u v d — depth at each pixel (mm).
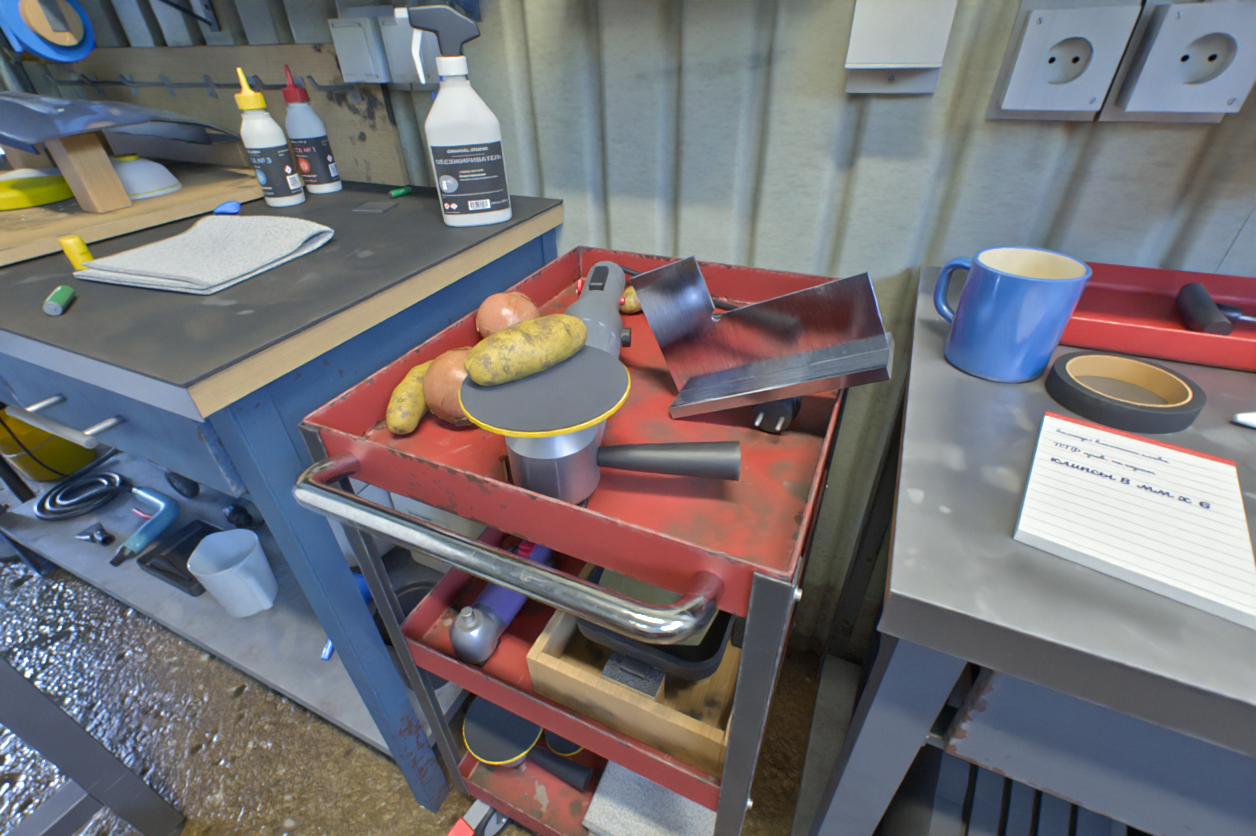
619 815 812
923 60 570
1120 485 361
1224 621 290
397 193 916
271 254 662
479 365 388
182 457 581
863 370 451
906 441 419
